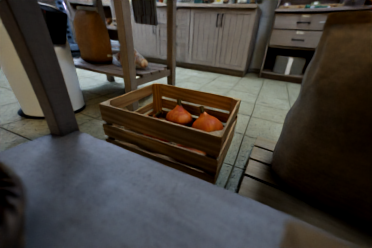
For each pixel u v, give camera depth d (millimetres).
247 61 2415
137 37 2884
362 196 408
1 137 841
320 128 411
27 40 376
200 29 2406
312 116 419
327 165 418
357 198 416
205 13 2299
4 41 832
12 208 201
